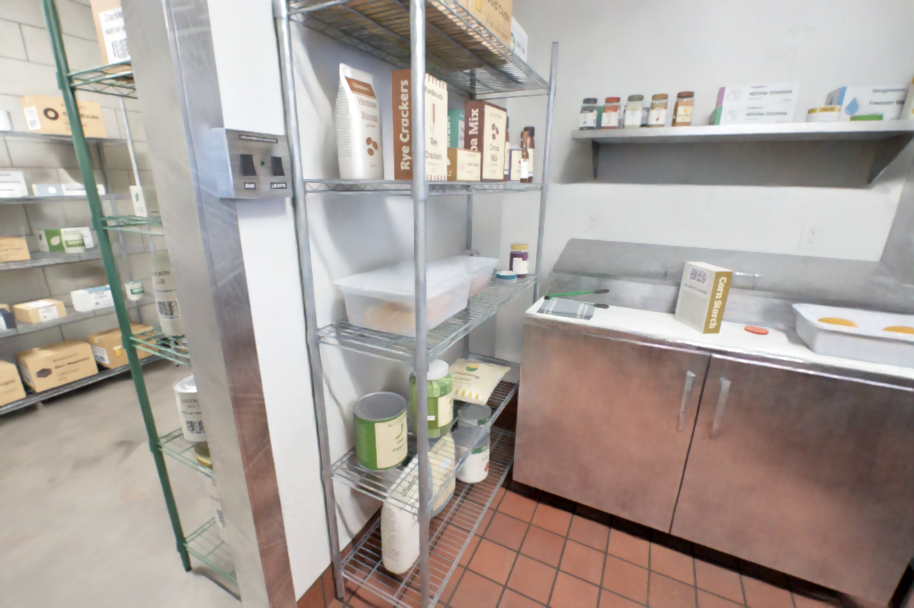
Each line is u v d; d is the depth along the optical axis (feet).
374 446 3.714
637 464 4.672
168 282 3.620
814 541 4.021
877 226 5.086
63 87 3.054
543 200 5.322
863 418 3.571
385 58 3.840
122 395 8.376
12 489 5.769
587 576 4.656
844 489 3.783
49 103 7.105
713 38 5.336
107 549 4.872
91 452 6.606
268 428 3.202
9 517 5.286
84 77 8.361
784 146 5.300
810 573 4.118
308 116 3.130
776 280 4.808
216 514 4.354
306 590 3.946
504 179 4.202
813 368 3.645
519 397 5.160
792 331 4.308
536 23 6.257
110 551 4.846
